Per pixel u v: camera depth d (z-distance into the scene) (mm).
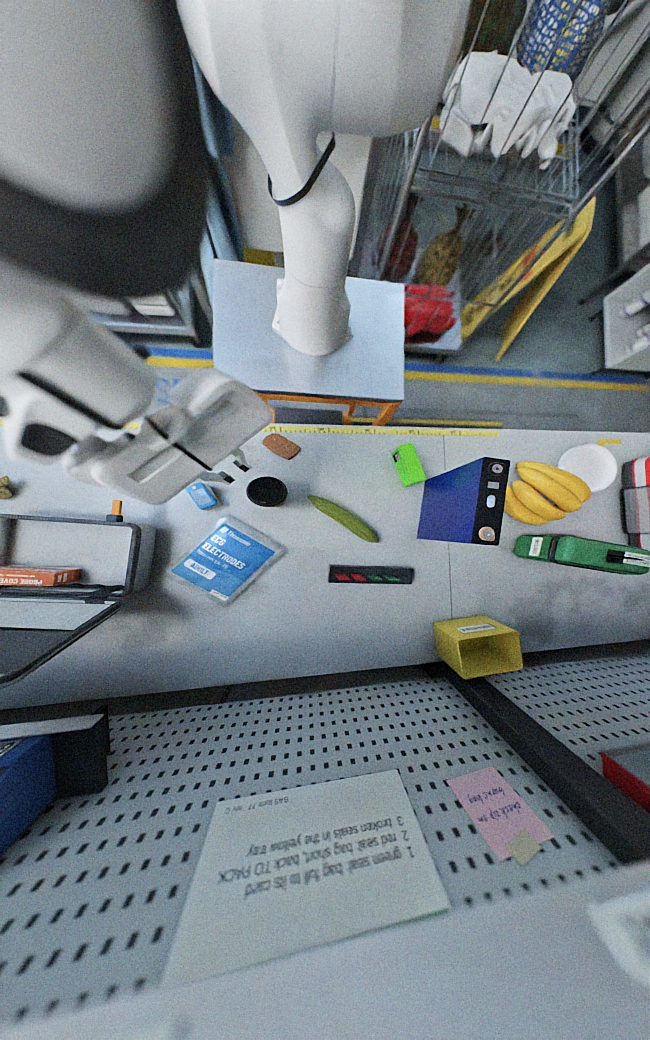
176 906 209
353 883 218
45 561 404
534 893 105
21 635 288
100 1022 80
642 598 579
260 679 465
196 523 448
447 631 461
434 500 453
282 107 224
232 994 84
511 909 101
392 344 558
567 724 383
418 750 346
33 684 415
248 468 311
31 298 117
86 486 424
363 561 489
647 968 87
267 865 231
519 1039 75
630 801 251
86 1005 83
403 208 726
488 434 523
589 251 1598
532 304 1188
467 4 195
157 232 75
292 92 217
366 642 491
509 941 93
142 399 167
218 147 616
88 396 148
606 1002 81
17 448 156
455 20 197
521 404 1540
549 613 546
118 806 287
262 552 445
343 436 482
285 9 183
